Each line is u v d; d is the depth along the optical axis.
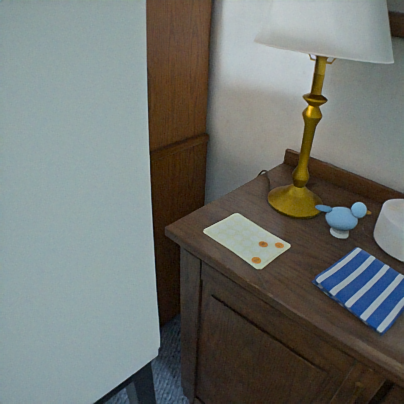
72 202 0.311
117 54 0.281
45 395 0.383
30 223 0.285
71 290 0.352
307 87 0.881
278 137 1.012
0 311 0.292
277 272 0.601
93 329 0.403
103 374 0.457
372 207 0.807
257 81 0.986
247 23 0.928
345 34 0.487
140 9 0.277
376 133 0.794
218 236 0.683
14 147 0.248
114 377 0.482
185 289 0.781
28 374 0.348
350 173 0.854
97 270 0.370
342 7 0.478
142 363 0.537
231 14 0.952
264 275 0.594
